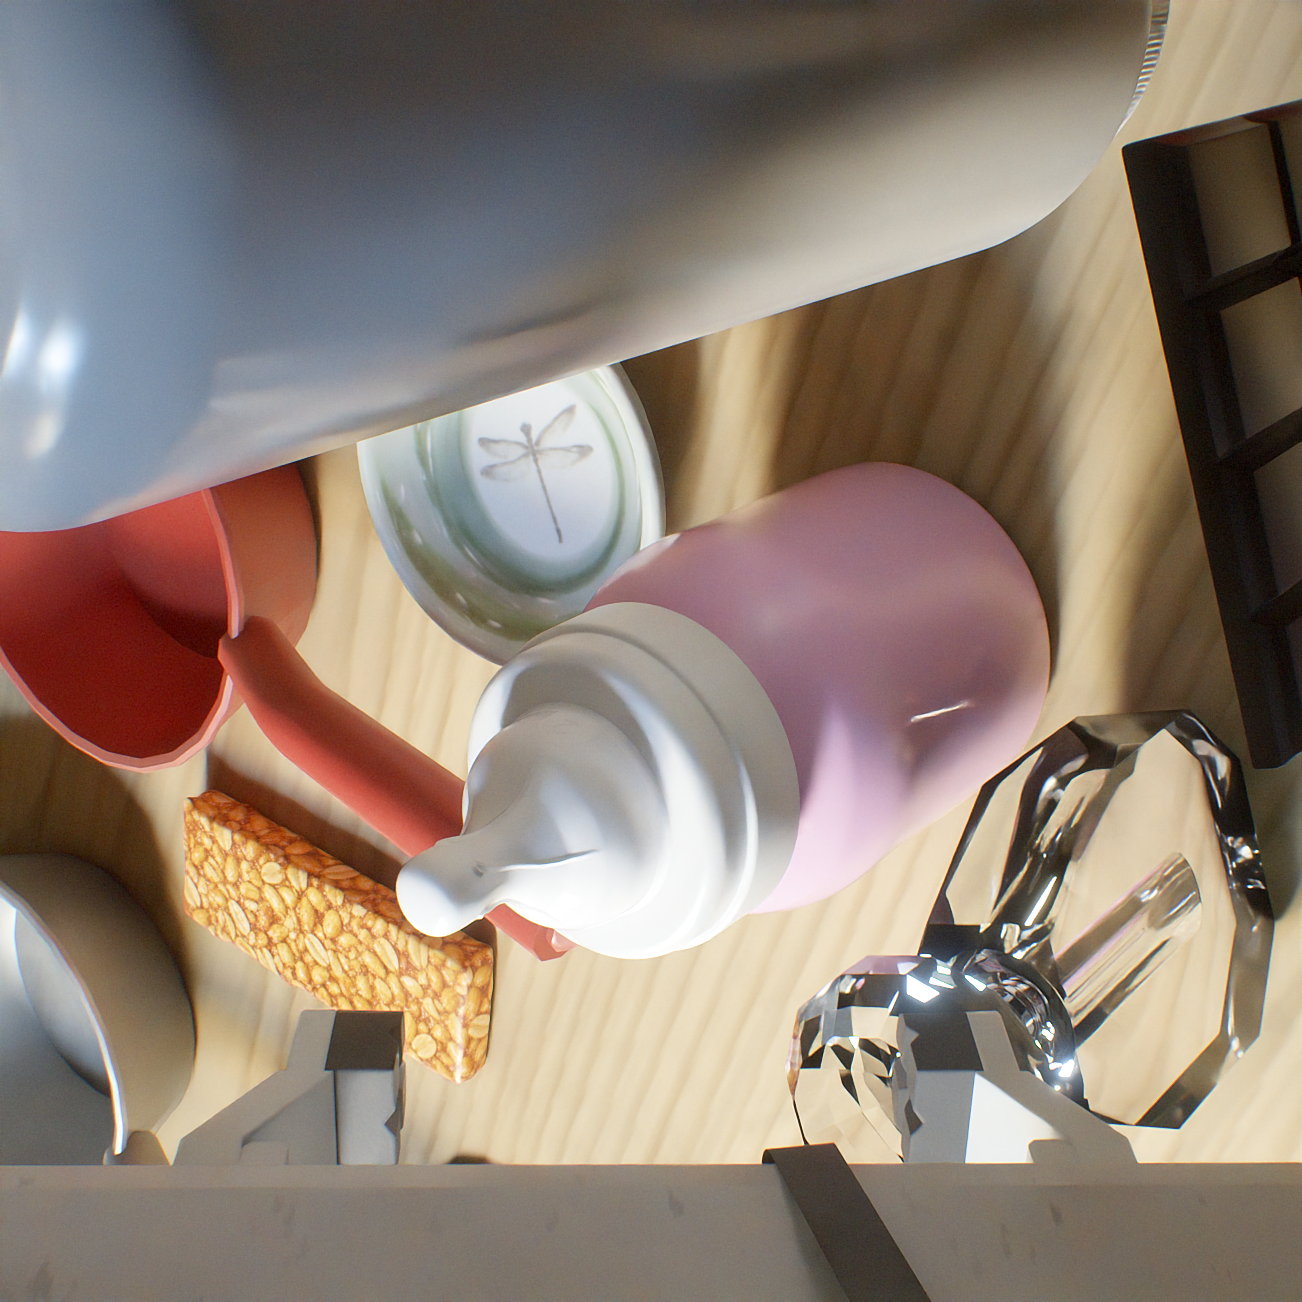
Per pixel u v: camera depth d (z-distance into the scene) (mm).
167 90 164
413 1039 574
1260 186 224
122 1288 217
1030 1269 227
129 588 605
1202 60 368
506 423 488
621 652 352
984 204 292
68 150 163
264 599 529
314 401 195
